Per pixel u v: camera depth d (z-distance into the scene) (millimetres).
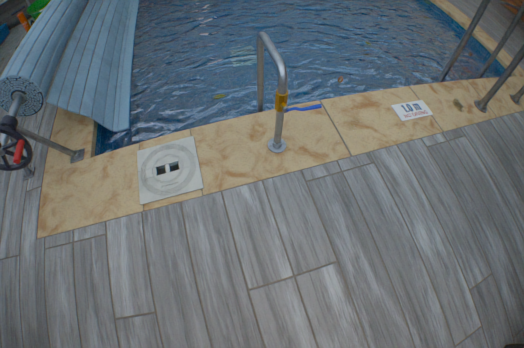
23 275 725
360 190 889
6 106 764
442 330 641
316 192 888
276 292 733
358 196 878
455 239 786
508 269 709
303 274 757
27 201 874
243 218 846
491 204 845
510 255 735
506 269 711
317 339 662
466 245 772
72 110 944
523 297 645
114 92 1247
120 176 926
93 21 1307
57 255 772
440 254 764
